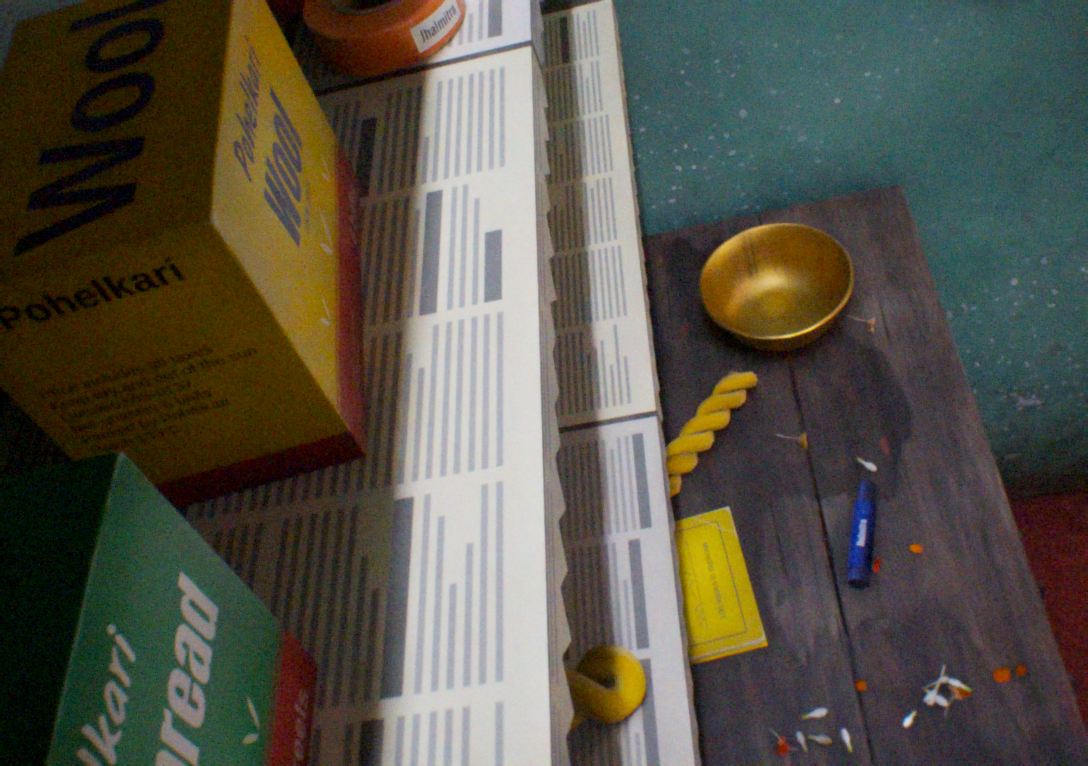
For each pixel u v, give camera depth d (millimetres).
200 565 312
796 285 1273
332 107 569
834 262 1232
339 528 404
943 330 1192
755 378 1185
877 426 1137
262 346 375
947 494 1074
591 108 1001
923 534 1054
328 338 415
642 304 842
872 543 1049
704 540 1093
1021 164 1393
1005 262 1513
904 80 1298
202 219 338
